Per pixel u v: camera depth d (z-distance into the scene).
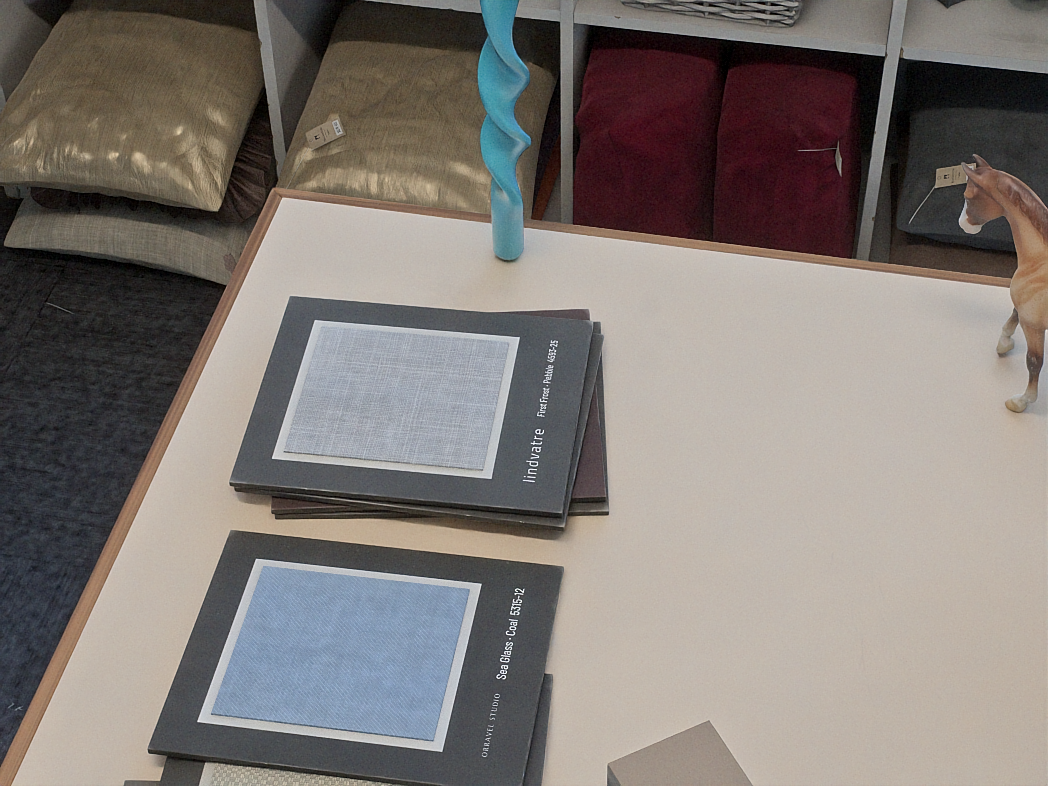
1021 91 2.476
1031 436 1.191
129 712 1.057
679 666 1.073
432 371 1.207
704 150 2.413
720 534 1.139
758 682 1.064
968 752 1.030
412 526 1.147
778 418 1.205
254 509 1.159
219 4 2.667
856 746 1.034
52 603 2.255
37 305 2.617
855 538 1.136
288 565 1.120
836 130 2.327
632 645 1.083
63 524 2.341
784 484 1.166
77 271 2.664
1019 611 1.096
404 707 1.038
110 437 2.441
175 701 1.044
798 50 2.419
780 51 2.423
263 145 2.683
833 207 2.395
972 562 1.121
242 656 1.066
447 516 1.136
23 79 2.591
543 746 1.027
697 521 1.147
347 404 1.188
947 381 1.225
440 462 1.152
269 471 1.151
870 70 2.686
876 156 2.414
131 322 2.590
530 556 1.130
